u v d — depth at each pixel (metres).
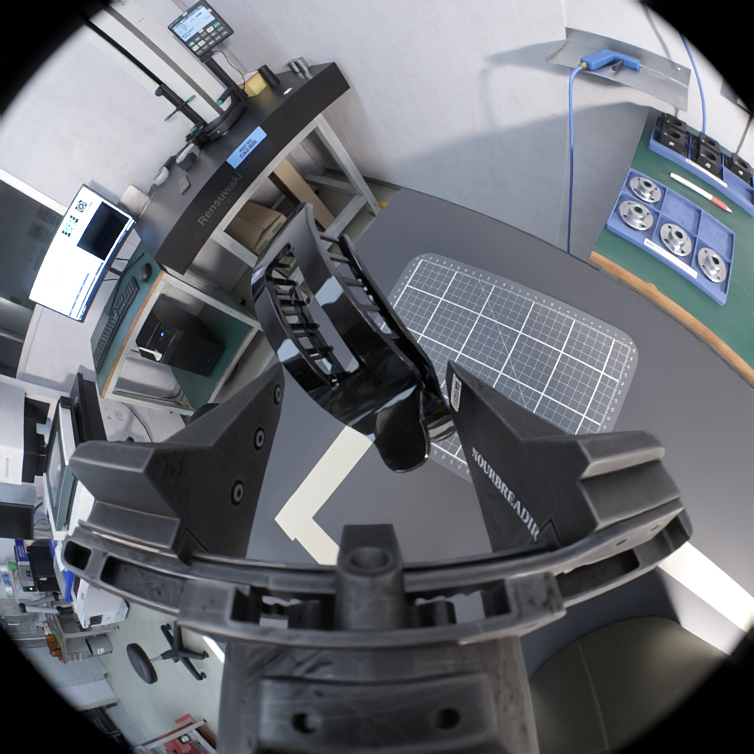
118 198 1.066
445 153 1.087
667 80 0.239
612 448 0.051
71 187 0.826
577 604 0.220
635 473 0.052
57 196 0.788
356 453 0.356
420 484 0.320
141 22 0.371
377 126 1.153
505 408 0.089
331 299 0.102
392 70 0.769
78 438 0.981
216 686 1.276
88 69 0.492
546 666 0.196
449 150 1.054
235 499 0.083
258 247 1.280
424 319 0.362
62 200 0.823
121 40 0.386
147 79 0.613
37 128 0.488
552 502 0.061
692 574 0.168
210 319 1.601
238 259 1.869
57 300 0.879
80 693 1.243
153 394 1.877
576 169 0.725
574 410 0.275
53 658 1.298
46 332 1.062
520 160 0.864
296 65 0.852
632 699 0.074
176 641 1.365
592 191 0.754
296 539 0.358
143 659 1.017
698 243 0.285
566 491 0.056
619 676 0.107
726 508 0.170
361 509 0.337
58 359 1.187
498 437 0.086
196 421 0.081
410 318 0.369
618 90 0.379
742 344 0.235
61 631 1.199
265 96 0.919
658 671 0.084
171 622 1.548
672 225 0.302
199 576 0.052
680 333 0.240
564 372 0.287
